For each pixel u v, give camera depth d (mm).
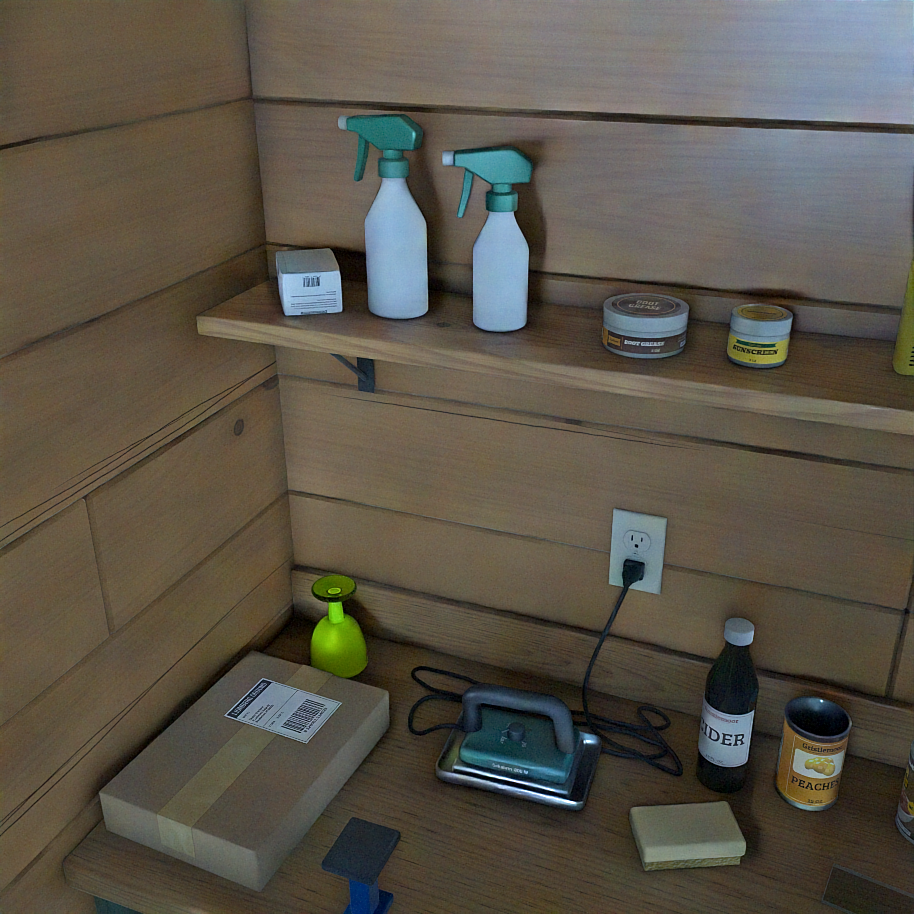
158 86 1148
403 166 1158
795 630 1328
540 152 1204
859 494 1224
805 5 1044
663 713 1416
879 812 1263
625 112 1150
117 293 1138
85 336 1103
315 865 1191
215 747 1281
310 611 1616
